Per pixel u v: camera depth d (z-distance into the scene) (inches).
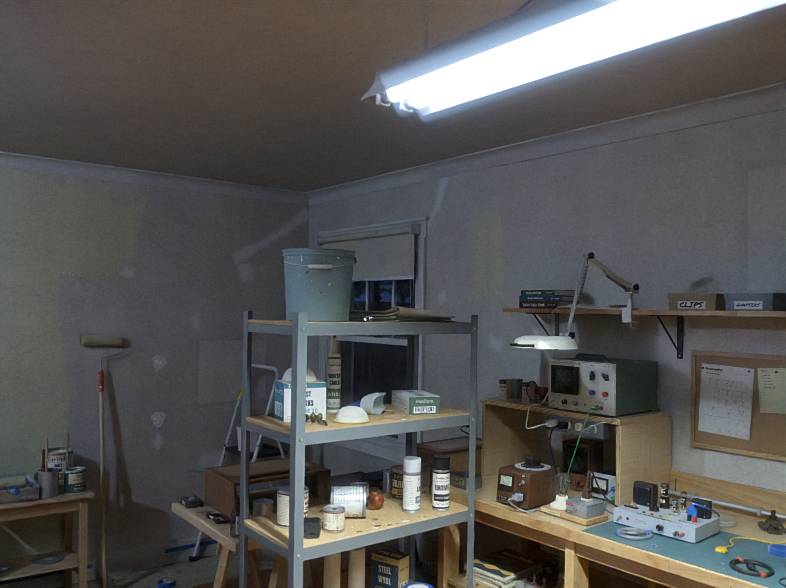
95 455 158.05
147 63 90.52
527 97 102.62
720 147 102.28
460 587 108.44
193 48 85.09
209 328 175.91
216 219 177.37
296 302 90.15
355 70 92.38
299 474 83.12
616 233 116.14
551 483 101.32
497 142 130.53
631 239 113.85
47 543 151.25
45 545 150.98
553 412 106.64
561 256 125.09
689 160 106.14
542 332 128.00
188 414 172.18
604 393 99.40
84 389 156.75
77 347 155.91
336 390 100.25
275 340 187.72
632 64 87.79
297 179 171.85
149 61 89.77
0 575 134.42
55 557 144.92
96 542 157.84
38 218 151.00
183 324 171.64
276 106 109.57
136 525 163.68
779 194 95.37
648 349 110.78
